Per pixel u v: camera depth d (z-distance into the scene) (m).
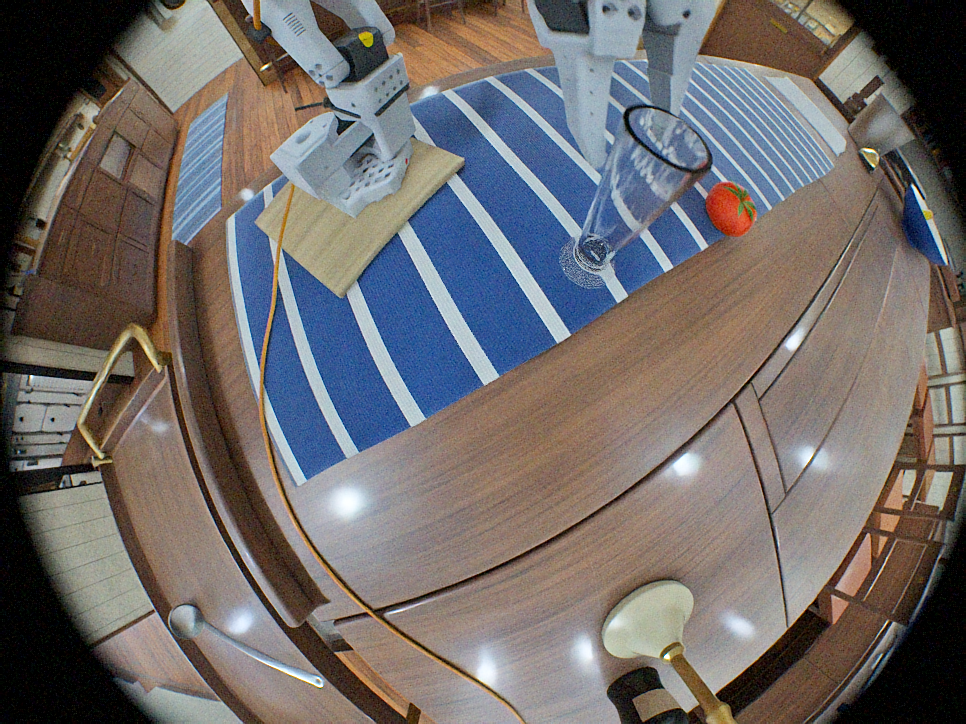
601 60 0.063
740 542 0.185
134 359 1.095
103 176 0.580
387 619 0.179
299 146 0.141
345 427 0.198
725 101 0.263
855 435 0.195
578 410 0.203
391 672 0.168
